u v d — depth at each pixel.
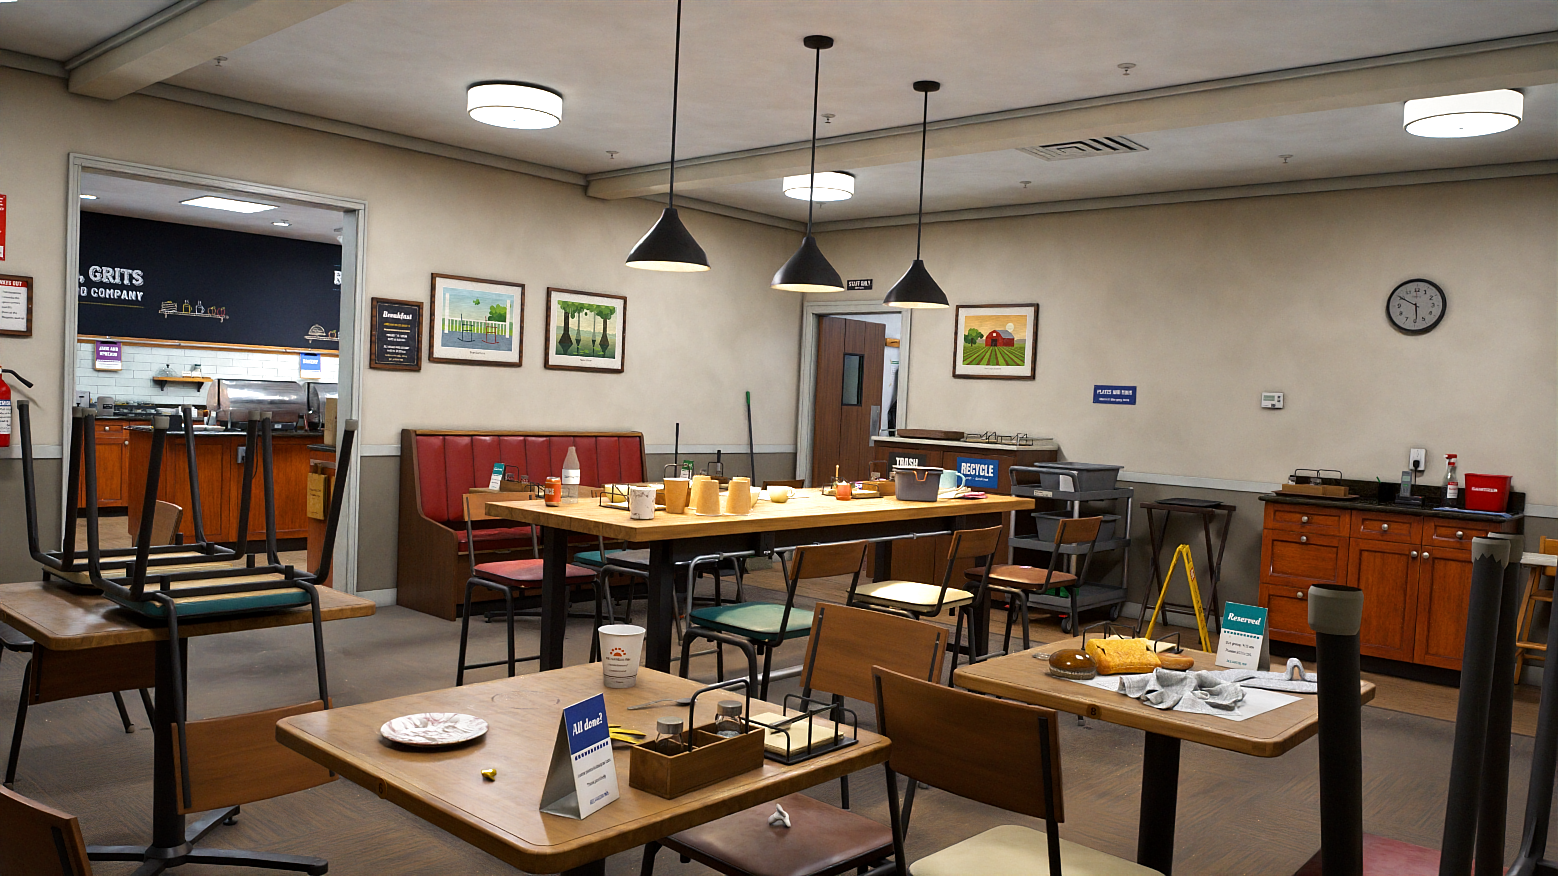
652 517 3.679
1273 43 4.287
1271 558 6.380
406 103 5.838
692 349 8.453
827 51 4.663
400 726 1.875
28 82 5.208
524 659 4.562
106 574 2.869
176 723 2.476
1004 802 1.867
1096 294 7.617
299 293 11.860
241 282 11.410
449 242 6.897
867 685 2.521
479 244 7.053
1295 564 6.297
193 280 11.065
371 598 6.656
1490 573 1.008
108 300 10.514
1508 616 1.076
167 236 10.861
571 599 7.085
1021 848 2.210
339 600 2.969
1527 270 5.968
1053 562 4.546
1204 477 7.133
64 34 4.840
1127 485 7.475
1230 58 4.494
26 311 5.255
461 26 4.539
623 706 2.096
